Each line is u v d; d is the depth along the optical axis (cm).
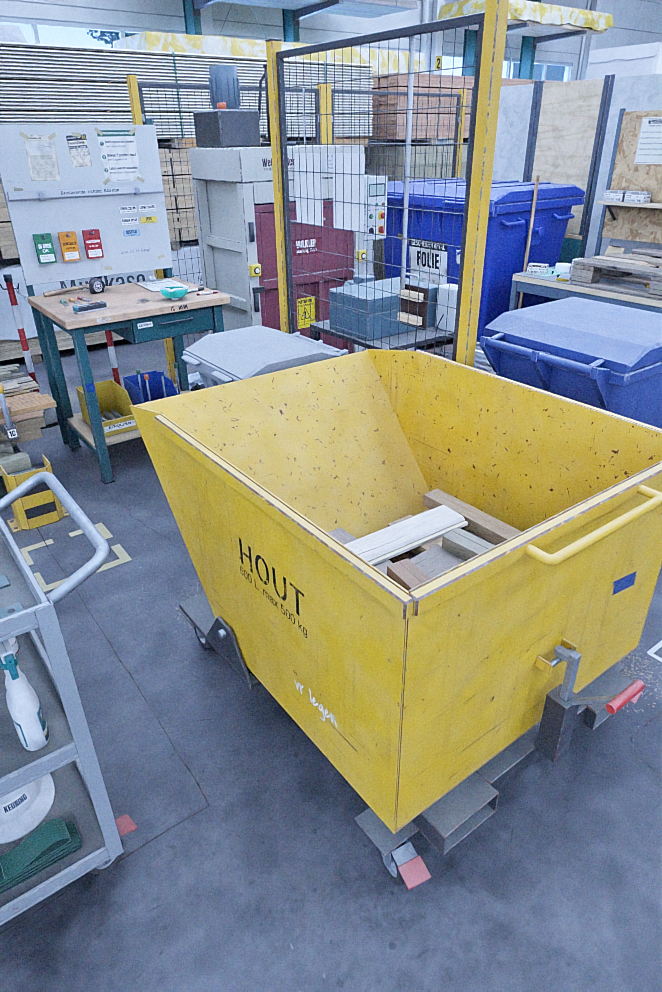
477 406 219.2
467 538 187.2
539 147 521.8
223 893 159.1
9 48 453.6
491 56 186.4
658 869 163.0
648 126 434.7
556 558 121.6
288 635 158.6
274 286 409.7
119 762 193.0
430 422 240.8
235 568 174.1
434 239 489.1
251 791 183.9
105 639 240.7
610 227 476.4
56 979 143.2
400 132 670.9
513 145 539.5
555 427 195.9
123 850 155.3
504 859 165.7
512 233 457.5
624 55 898.3
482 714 148.3
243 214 378.9
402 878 154.7
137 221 369.1
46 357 369.3
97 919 154.2
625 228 467.8
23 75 464.8
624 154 452.8
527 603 140.4
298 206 286.6
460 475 236.3
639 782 184.9
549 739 162.8
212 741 199.3
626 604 176.7
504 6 181.5
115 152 348.7
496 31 183.2
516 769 166.4
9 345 525.0
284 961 145.8
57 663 123.8
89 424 370.8
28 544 298.2
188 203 568.5
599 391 201.6
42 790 167.0
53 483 148.6
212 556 186.1
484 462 224.5
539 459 204.5
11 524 312.8
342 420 243.3
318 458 233.8
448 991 140.3
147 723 205.8
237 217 399.5
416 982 141.9
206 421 217.4
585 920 152.6
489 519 209.1
